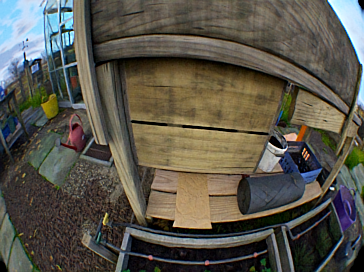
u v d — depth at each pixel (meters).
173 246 0.440
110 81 0.246
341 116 0.193
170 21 0.174
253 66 0.197
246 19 0.156
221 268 0.362
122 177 0.397
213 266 0.370
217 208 0.551
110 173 0.949
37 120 1.482
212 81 0.261
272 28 0.152
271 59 0.183
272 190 0.447
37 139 1.095
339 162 0.338
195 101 0.286
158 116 0.312
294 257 0.285
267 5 0.135
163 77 0.266
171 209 0.549
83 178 0.861
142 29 0.182
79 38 0.166
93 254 0.473
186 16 0.169
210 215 0.527
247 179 0.500
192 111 0.298
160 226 0.687
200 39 0.188
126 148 0.346
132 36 0.194
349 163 0.690
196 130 0.322
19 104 2.132
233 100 0.275
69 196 0.704
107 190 0.828
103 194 0.797
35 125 1.351
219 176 0.698
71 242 0.467
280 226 0.403
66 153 1.028
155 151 0.367
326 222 0.304
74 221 0.580
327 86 0.167
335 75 0.138
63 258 0.361
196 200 0.579
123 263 0.331
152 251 0.423
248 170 0.379
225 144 0.335
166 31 0.185
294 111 0.234
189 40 0.190
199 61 0.244
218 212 0.536
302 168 0.655
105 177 0.912
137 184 0.445
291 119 0.246
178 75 0.262
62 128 1.355
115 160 0.359
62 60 1.386
